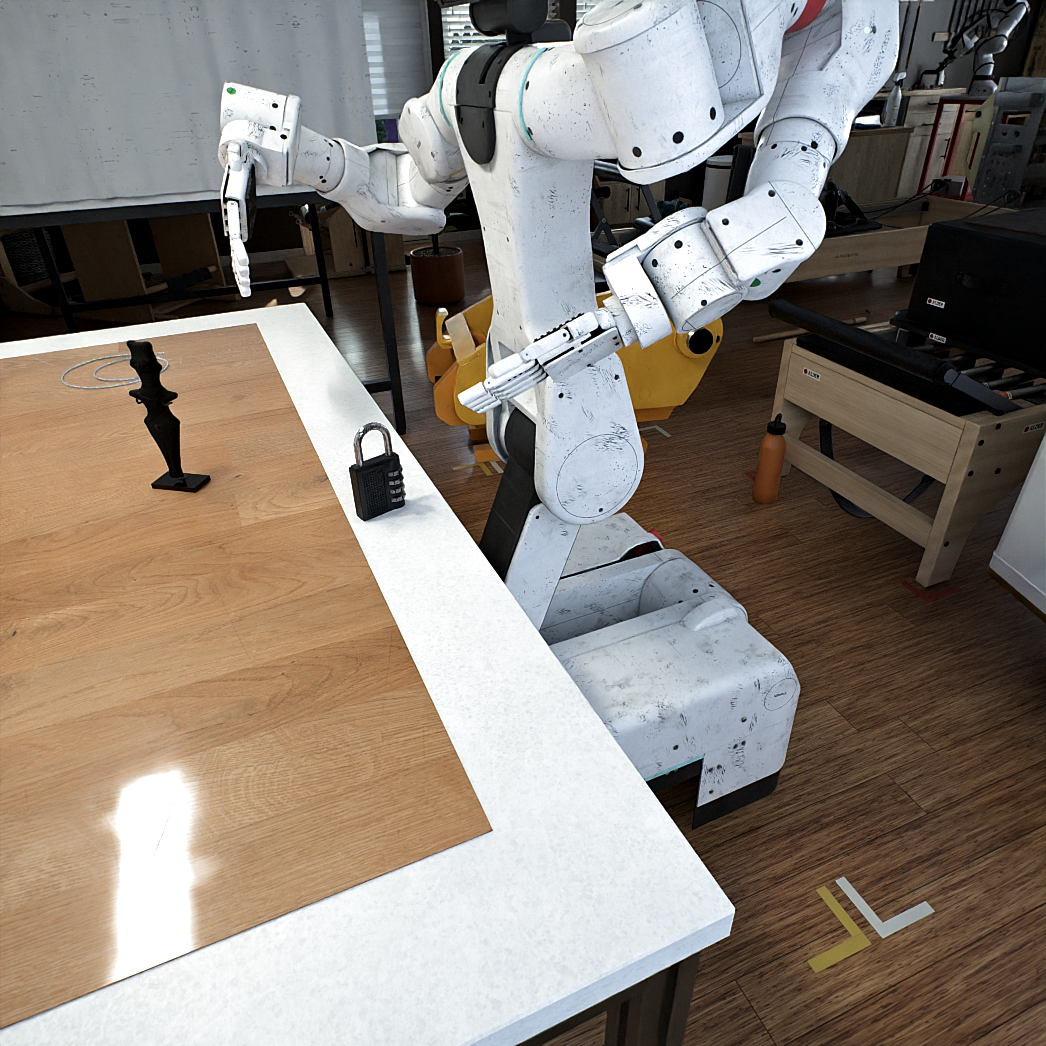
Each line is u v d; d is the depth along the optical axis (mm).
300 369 1197
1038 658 1685
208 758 527
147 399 808
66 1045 376
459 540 761
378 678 592
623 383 948
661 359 2371
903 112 6089
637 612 1431
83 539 777
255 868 454
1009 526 1490
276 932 422
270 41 2014
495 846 465
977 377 2084
